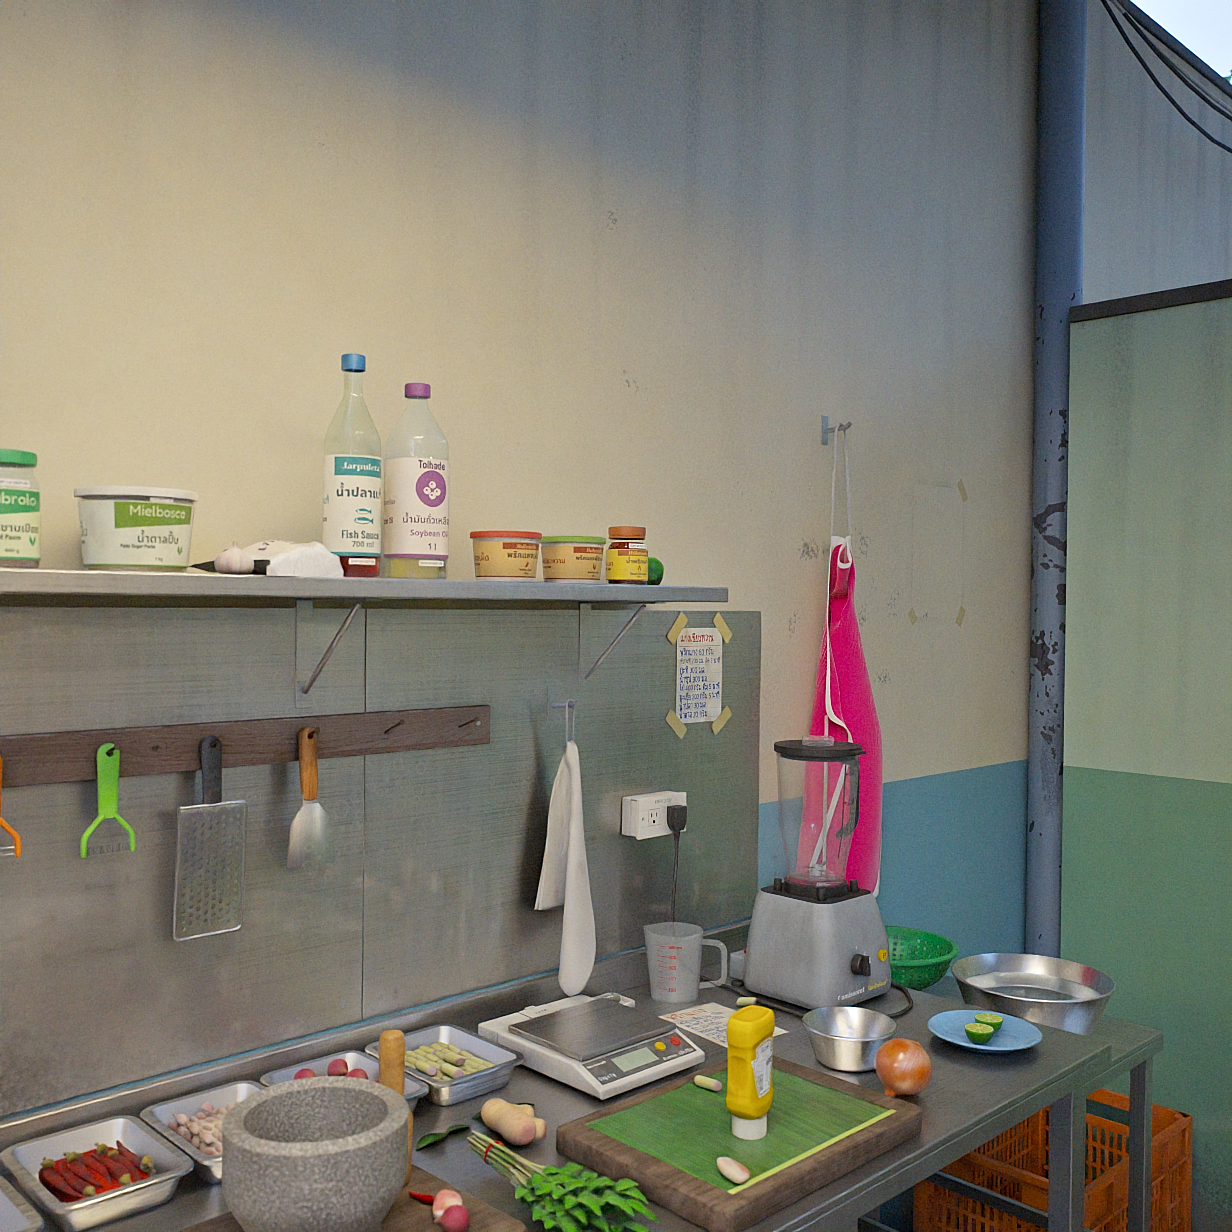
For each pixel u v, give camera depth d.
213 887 1.602
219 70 1.593
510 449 1.943
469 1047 1.765
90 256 1.482
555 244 2.002
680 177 2.207
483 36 1.892
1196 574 2.803
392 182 1.781
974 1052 1.834
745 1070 1.442
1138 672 2.899
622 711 2.122
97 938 1.498
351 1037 1.727
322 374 1.706
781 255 2.414
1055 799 3.063
